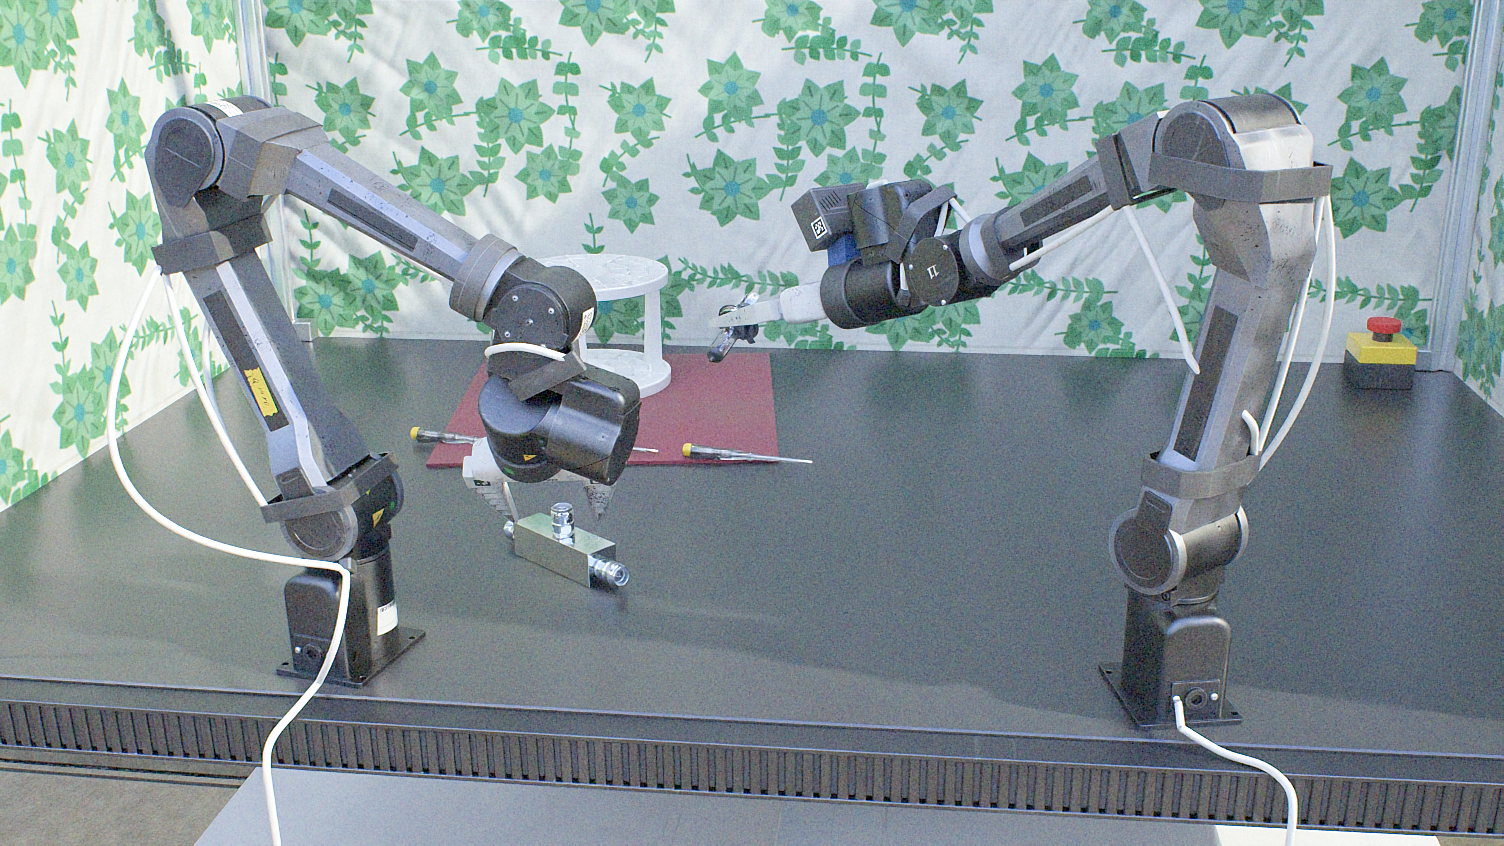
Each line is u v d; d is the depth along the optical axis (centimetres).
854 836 144.4
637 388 103.7
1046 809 102.0
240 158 100.2
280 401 107.7
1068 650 115.2
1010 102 184.0
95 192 158.8
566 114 191.0
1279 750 101.5
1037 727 104.2
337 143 195.9
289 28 191.5
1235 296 94.2
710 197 192.4
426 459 157.6
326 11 190.2
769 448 159.1
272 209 196.9
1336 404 173.4
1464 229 179.9
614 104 189.9
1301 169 91.6
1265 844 181.8
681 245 195.0
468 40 189.3
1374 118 179.4
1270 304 93.8
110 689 110.7
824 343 197.1
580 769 105.2
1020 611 121.8
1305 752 101.2
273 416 108.3
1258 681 110.2
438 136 194.0
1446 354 185.0
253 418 171.2
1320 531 137.2
